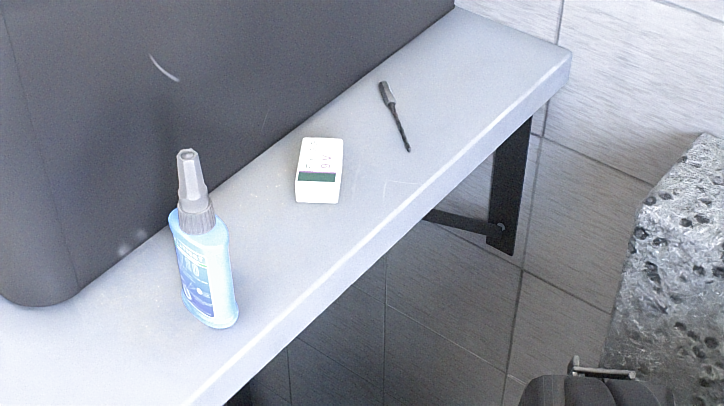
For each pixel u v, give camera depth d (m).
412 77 0.725
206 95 0.582
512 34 0.765
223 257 0.520
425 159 0.658
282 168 0.652
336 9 0.651
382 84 0.706
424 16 0.748
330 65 0.673
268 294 0.572
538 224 0.874
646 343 0.715
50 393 0.522
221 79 0.587
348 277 0.605
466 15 0.785
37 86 0.478
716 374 0.685
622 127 0.760
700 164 0.684
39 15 0.461
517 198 0.867
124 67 0.519
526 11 0.758
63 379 0.528
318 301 0.586
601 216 0.823
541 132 0.814
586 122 0.779
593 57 0.742
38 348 0.543
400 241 1.013
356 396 1.242
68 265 0.548
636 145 0.761
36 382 0.527
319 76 0.668
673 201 0.657
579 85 0.764
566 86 0.773
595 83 0.754
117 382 0.527
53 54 0.477
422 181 0.642
